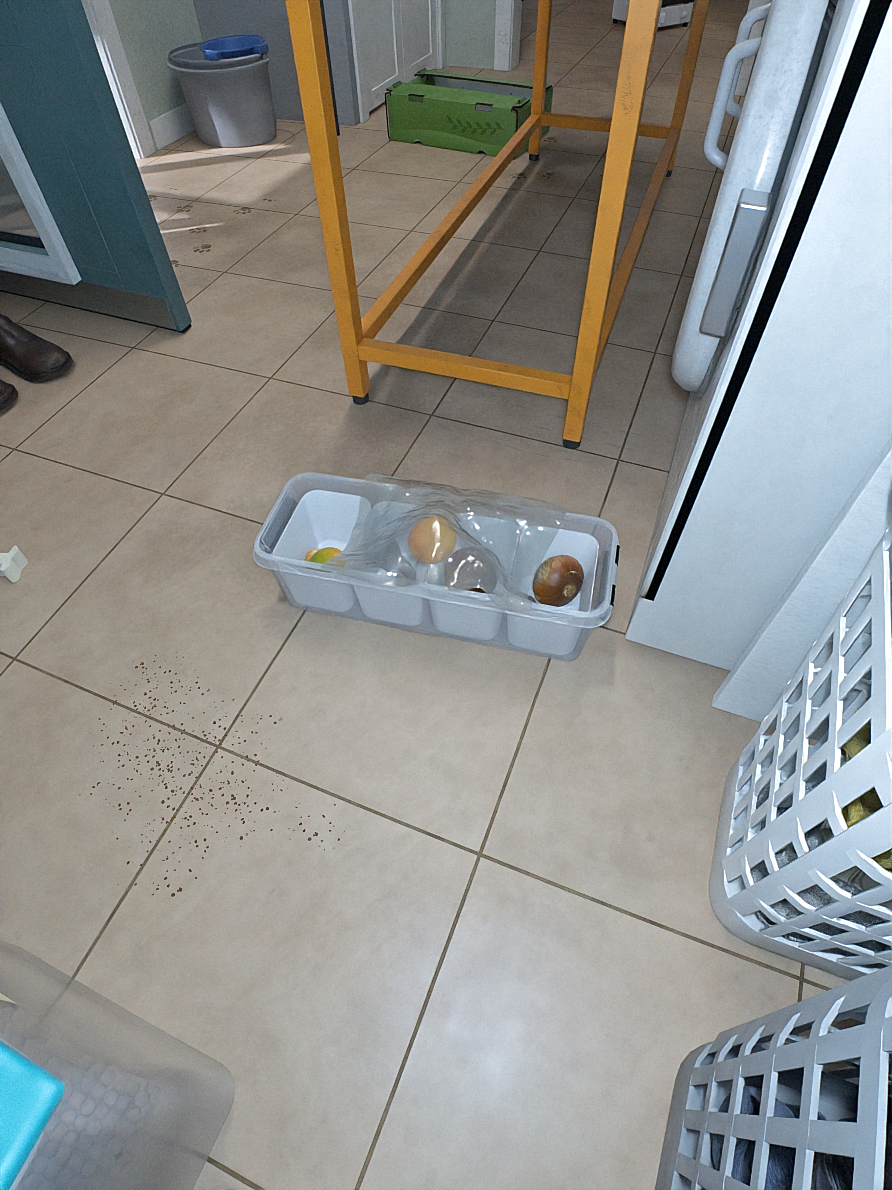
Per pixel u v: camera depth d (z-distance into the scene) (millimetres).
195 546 1050
